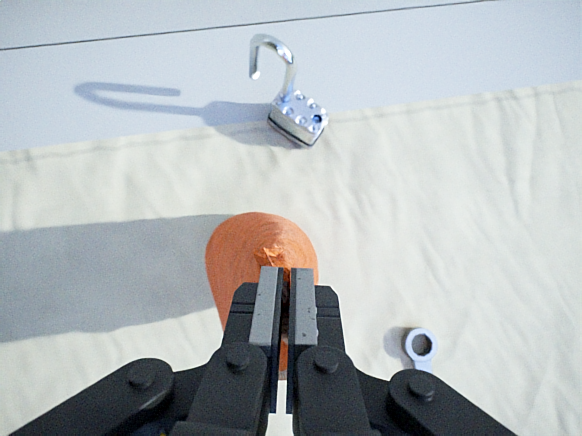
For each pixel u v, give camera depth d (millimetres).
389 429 80
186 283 398
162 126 417
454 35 466
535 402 420
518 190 449
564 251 445
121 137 410
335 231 421
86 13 382
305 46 445
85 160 404
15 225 389
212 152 418
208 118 423
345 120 438
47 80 411
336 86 443
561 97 470
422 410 78
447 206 438
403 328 415
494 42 471
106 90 416
